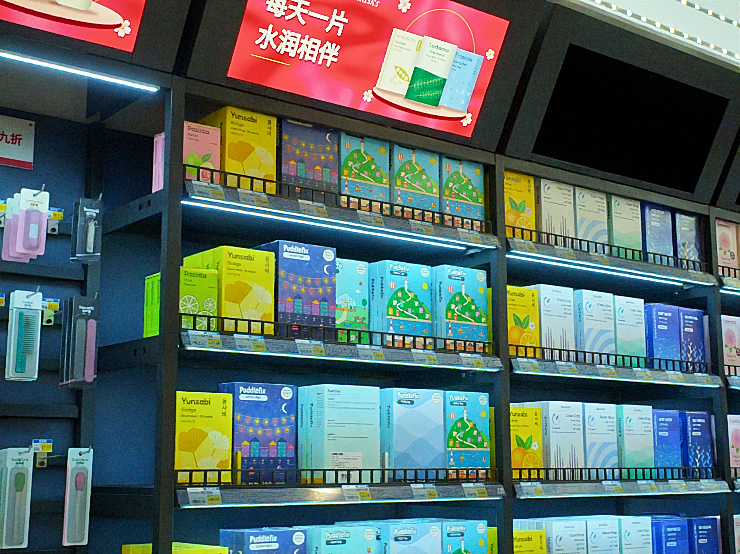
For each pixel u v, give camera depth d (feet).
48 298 7.611
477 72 8.475
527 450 8.743
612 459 9.415
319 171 7.813
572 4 11.618
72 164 7.946
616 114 9.504
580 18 8.837
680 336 10.253
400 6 7.859
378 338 8.217
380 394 8.072
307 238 8.644
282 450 7.516
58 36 6.567
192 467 6.855
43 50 6.528
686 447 10.068
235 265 7.257
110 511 7.160
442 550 8.048
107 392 7.867
